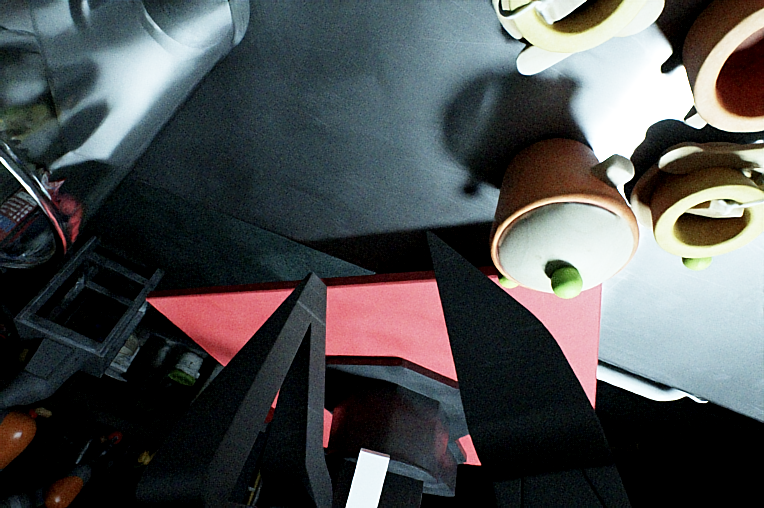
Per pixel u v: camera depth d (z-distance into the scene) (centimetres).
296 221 33.7
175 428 9.7
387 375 40.9
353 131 26.1
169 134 29.6
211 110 27.2
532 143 24.0
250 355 11.2
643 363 38.0
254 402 10.0
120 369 245.7
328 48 22.4
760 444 214.7
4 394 162.3
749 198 19.7
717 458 233.4
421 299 31.5
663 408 208.0
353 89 23.9
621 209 18.3
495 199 27.6
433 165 26.7
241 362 11.0
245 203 33.4
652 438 236.3
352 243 34.2
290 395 12.4
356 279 32.5
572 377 6.3
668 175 22.7
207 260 196.5
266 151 28.9
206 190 33.2
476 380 7.1
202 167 31.4
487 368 7.2
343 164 28.3
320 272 183.6
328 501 11.9
